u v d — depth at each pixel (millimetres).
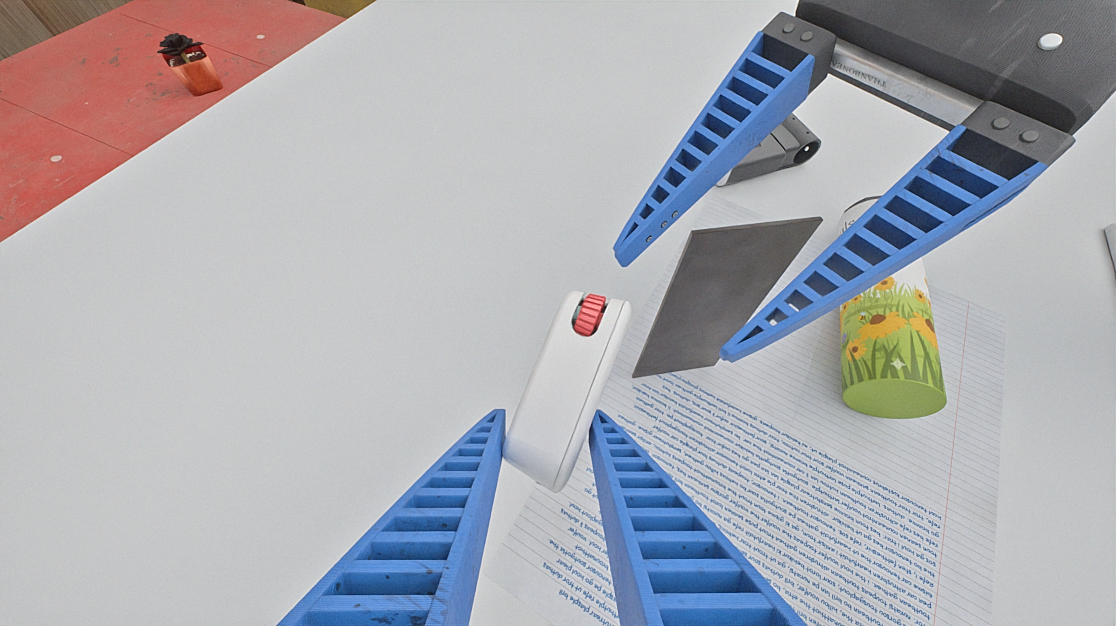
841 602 284
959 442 344
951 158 148
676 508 108
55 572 274
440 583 82
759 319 159
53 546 281
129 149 717
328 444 322
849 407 355
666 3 707
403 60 588
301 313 378
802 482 323
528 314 388
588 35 644
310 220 433
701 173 183
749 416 347
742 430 341
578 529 299
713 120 189
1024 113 149
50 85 797
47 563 276
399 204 450
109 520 290
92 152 712
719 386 360
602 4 696
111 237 411
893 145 539
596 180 482
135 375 342
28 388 333
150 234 415
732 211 466
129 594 269
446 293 396
